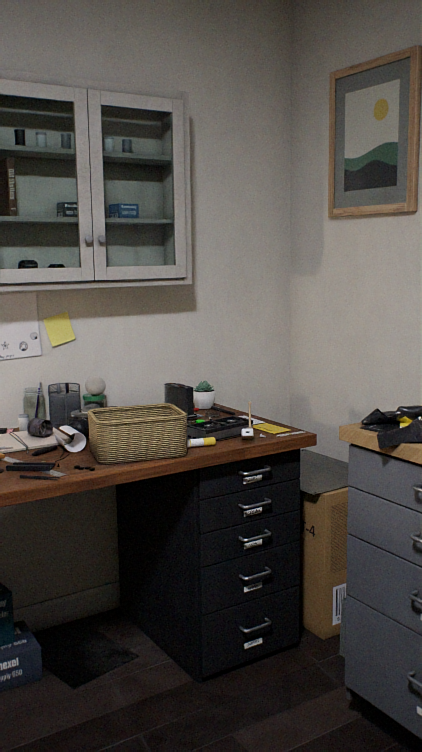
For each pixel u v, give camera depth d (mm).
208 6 2650
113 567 2741
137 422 2005
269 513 2307
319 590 2501
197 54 2651
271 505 2307
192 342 2800
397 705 1885
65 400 2418
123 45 2495
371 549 1910
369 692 1971
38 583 2584
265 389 3021
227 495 2209
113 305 2601
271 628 2375
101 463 2004
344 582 2527
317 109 2777
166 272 2478
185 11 2604
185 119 2461
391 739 1993
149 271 2443
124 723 2075
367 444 1865
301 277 2955
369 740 1990
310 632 2559
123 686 2253
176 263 2494
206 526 2181
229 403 2931
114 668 2351
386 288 2567
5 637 2288
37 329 2460
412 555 1788
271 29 2808
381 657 1918
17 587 2544
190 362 2806
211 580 2217
